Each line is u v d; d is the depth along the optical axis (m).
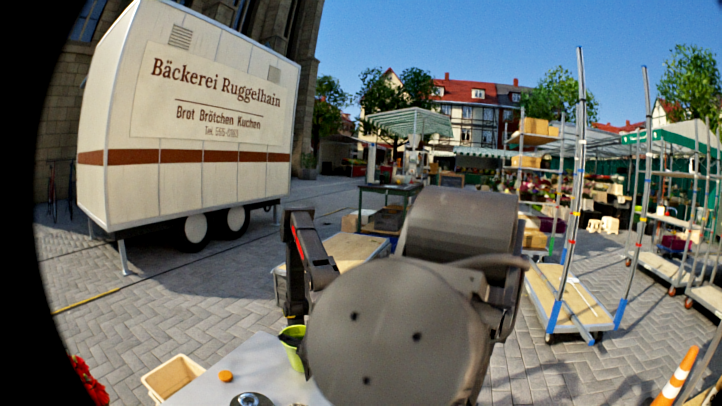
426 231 0.162
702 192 4.368
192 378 0.690
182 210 2.327
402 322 0.085
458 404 0.122
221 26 2.361
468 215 0.155
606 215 5.724
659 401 0.586
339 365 0.084
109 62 1.298
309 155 14.419
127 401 0.480
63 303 0.650
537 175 19.651
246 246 3.112
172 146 2.115
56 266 0.916
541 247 3.285
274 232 3.895
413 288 0.090
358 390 0.078
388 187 3.501
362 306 0.092
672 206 5.321
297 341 0.541
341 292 0.097
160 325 1.203
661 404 0.561
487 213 0.152
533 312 2.040
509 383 1.223
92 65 1.519
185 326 1.311
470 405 0.141
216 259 2.538
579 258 3.488
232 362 0.611
